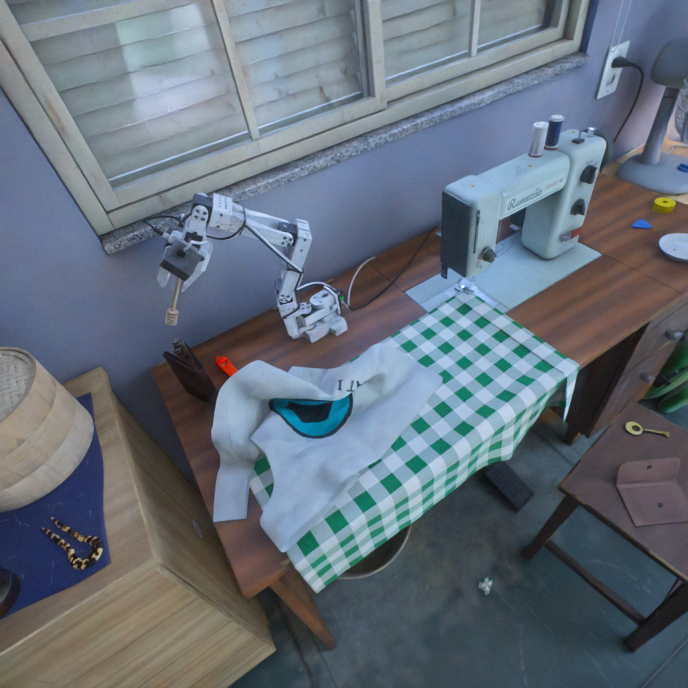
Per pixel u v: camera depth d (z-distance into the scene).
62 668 0.637
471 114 1.000
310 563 0.614
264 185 0.817
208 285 0.894
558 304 0.869
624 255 0.945
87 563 0.587
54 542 0.618
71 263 0.730
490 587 1.213
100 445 0.722
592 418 1.275
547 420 1.549
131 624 0.669
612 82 1.187
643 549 0.834
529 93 1.057
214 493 0.683
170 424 1.061
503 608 1.184
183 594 0.701
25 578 0.589
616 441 0.979
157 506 0.778
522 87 1.014
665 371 1.391
